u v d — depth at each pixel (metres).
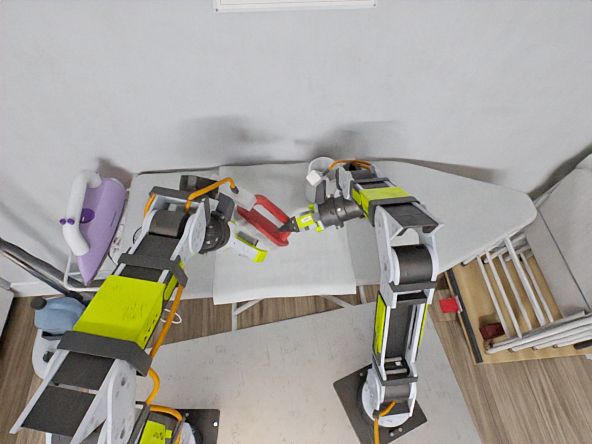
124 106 0.854
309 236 0.929
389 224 0.488
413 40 0.774
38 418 0.313
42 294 1.732
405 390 0.616
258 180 1.018
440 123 0.996
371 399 0.661
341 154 1.071
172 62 0.768
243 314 1.712
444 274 1.834
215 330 1.671
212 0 0.664
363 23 0.731
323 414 0.735
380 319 0.558
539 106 0.974
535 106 0.973
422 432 0.722
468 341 1.531
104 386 0.335
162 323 1.683
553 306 1.612
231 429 0.719
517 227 0.957
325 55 0.786
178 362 0.782
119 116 0.878
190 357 0.787
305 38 0.748
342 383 0.752
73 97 0.820
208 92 0.841
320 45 0.764
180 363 0.781
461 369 1.602
